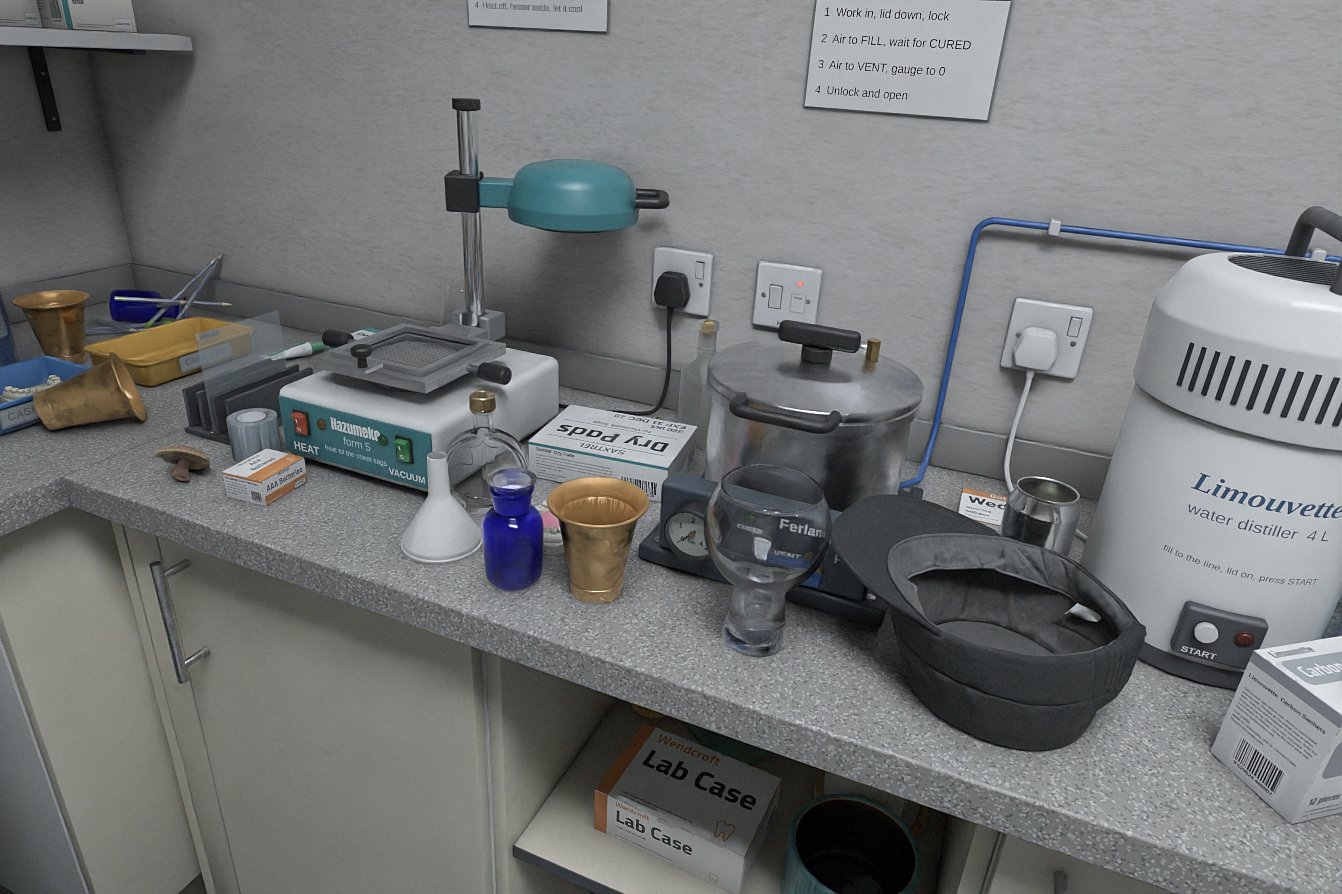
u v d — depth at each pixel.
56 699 1.044
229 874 1.240
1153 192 0.903
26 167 1.393
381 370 0.944
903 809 1.004
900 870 0.935
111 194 1.532
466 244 1.067
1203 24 0.834
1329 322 0.598
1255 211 0.873
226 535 0.867
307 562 0.830
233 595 0.972
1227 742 0.638
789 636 0.757
